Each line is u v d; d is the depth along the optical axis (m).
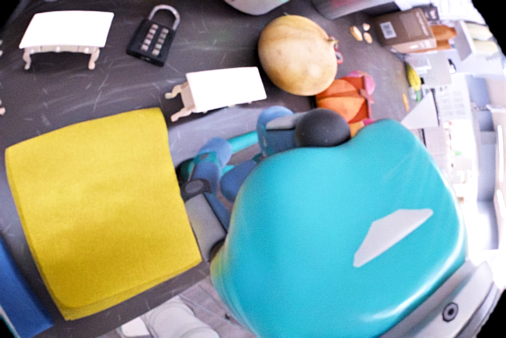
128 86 0.241
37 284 0.156
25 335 0.105
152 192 0.252
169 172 0.266
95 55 0.184
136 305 0.232
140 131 0.236
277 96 0.392
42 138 0.169
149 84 0.257
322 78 0.324
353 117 0.421
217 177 0.128
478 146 4.649
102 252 0.211
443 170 3.694
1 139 0.140
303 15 0.472
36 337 0.126
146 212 0.247
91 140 0.201
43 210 0.172
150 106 0.259
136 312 0.230
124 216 0.231
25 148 0.153
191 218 0.100
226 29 0.330
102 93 0.221
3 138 0.142
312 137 0.062
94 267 0.202
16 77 0.145
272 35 0.299
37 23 0.111
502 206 3.252
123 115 0.230
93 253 0.204
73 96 0.199
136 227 0.239
